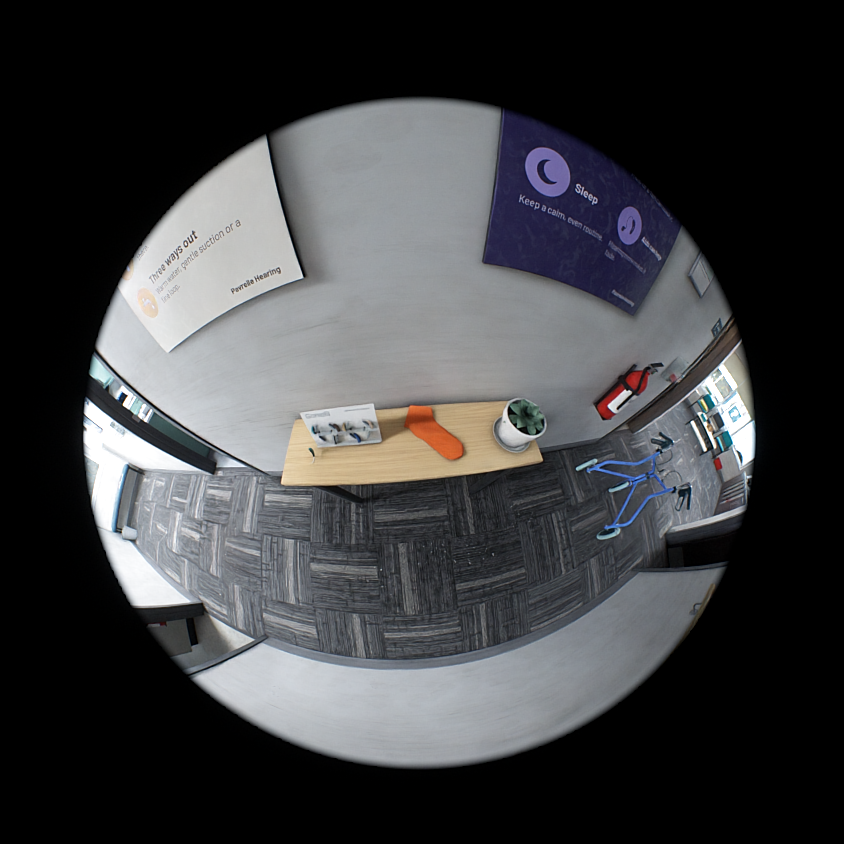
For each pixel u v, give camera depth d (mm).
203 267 116
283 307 271
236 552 889
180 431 944
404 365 478
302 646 608
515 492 1199
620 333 343
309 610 771
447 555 1009
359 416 488
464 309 342
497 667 467
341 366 450
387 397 591
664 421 1549
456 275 274
